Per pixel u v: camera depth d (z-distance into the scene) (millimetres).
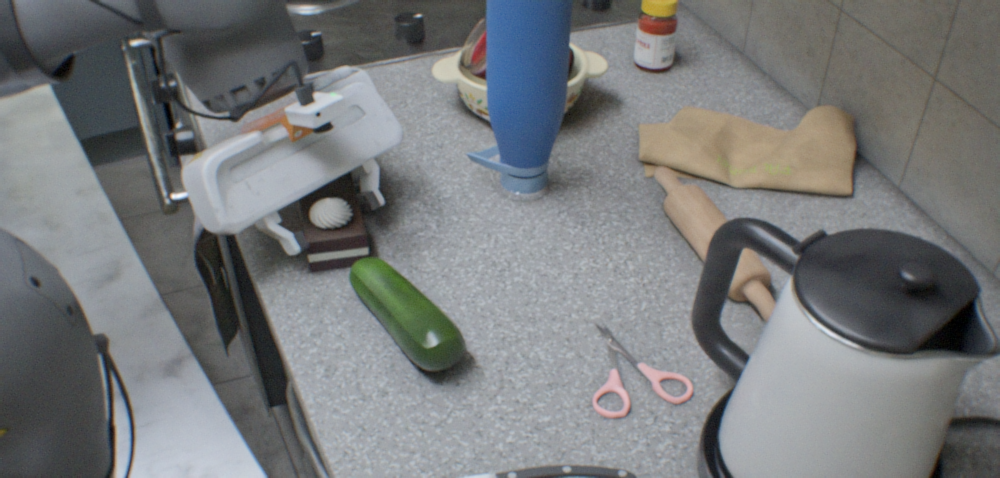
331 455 795
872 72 1050
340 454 796
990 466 789
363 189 972
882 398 628
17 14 756
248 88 856
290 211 1021
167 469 895
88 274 1087
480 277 953
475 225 1009
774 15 1182
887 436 650
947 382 628
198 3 784
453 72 1106
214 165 851
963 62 921
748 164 1083
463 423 823
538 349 886
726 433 753
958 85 937
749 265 911
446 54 1253
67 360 536
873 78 1052
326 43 1261
